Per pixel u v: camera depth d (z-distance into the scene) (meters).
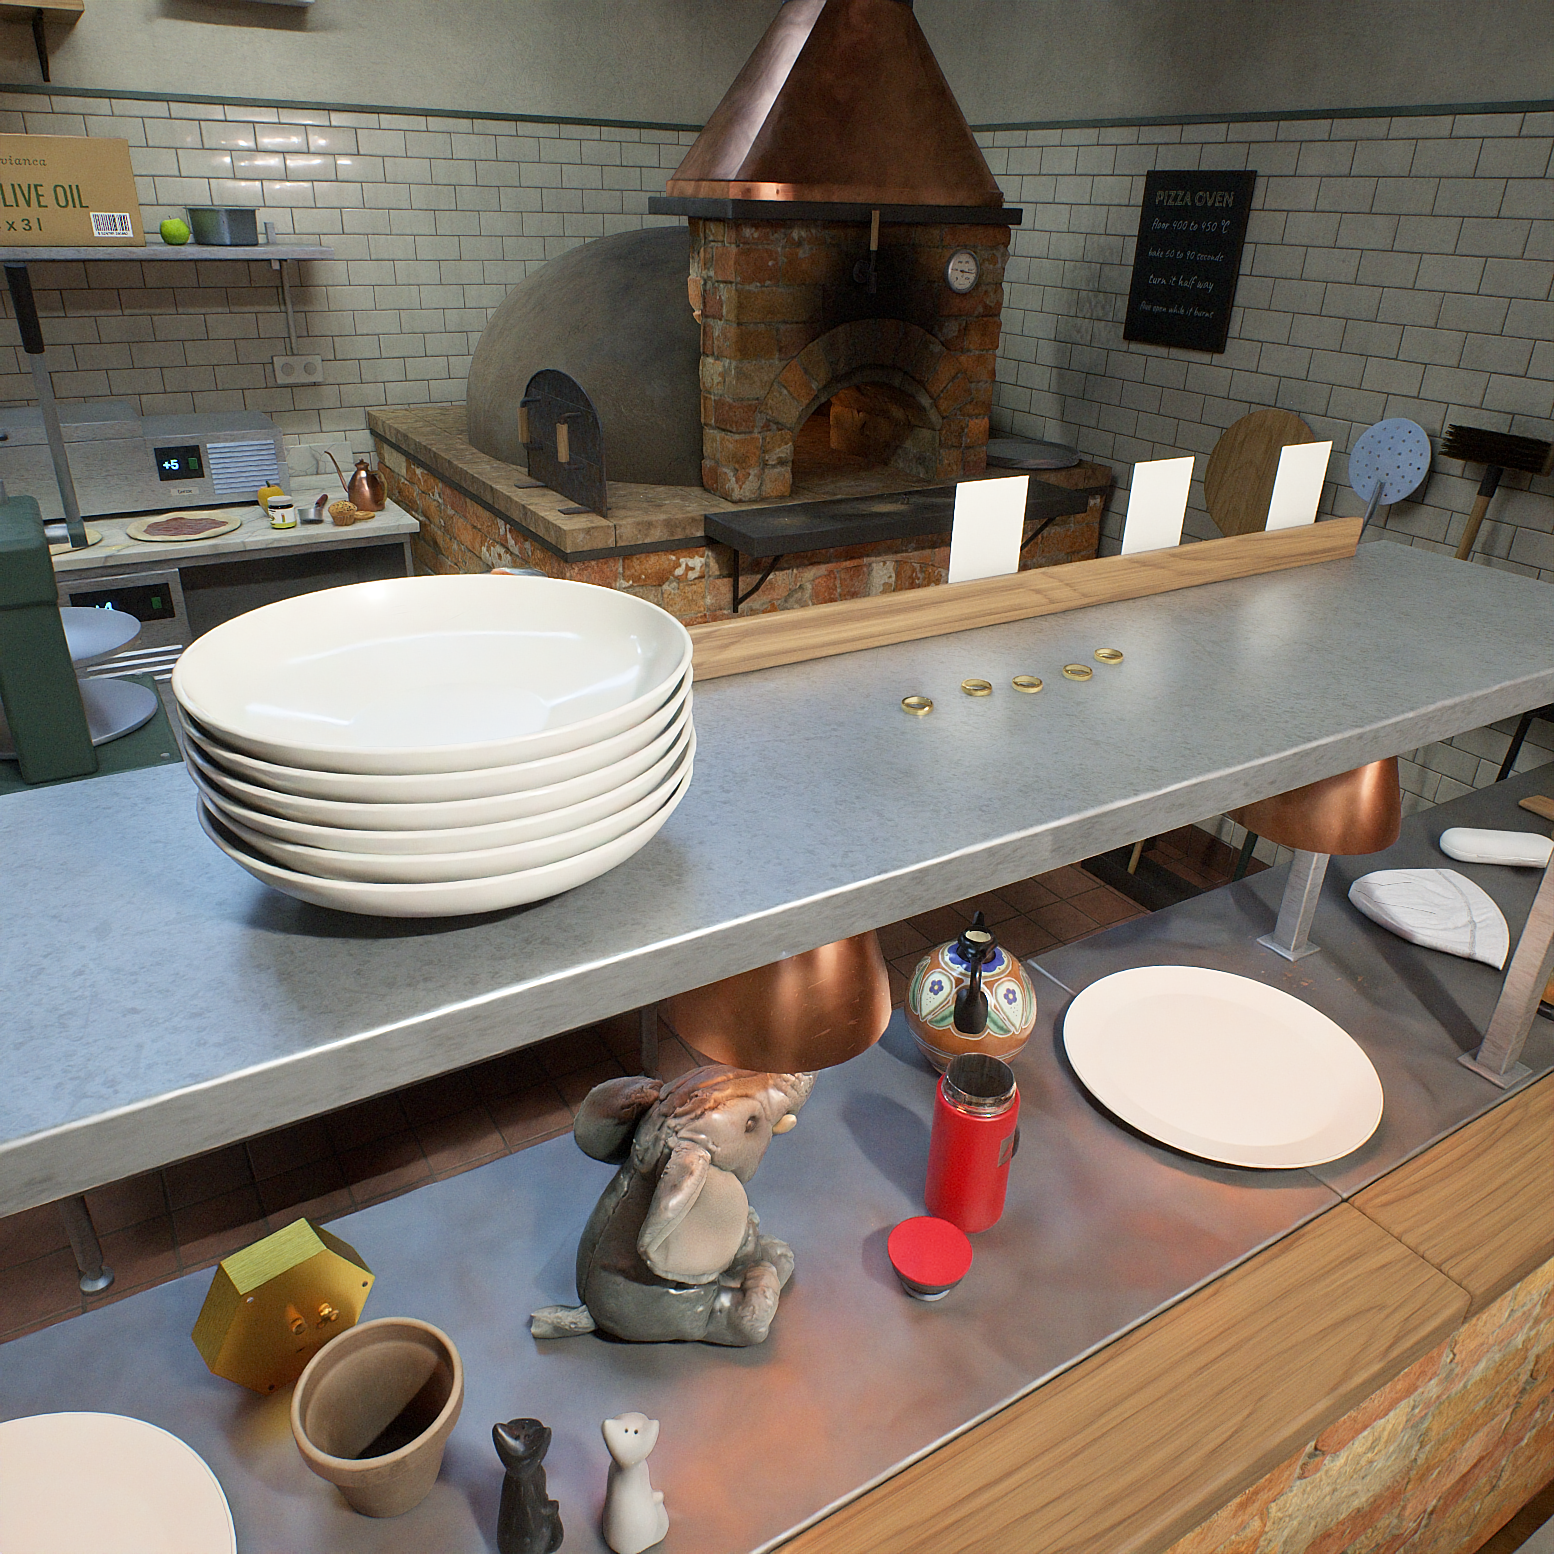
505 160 3.969
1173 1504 0.850
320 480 3.929
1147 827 0.732
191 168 3.521
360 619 0.675
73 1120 0.444
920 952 3.132
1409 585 1.143
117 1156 0.457
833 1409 0.910
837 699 0.839
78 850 0.622
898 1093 1.236
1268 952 1.491
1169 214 3.195
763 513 2.860
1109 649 0.936
